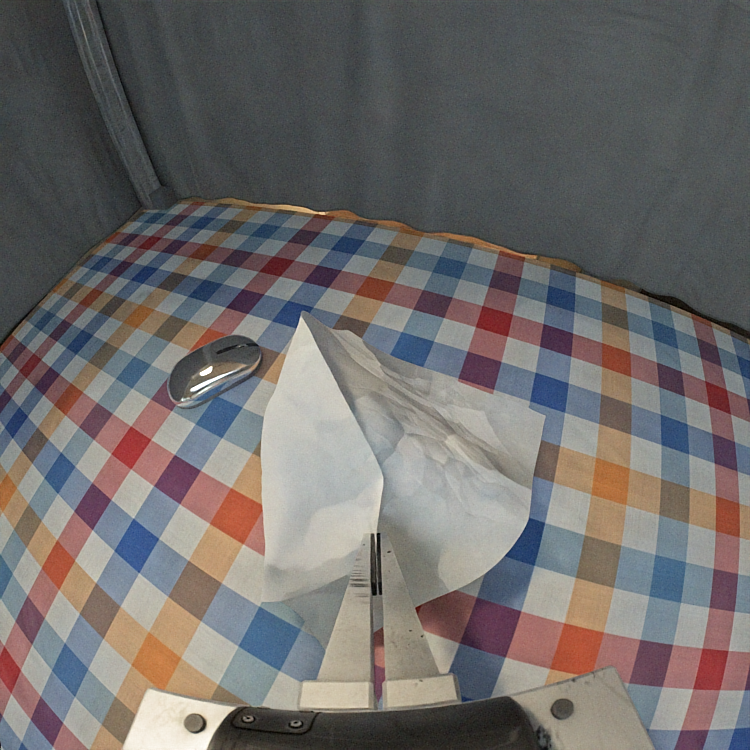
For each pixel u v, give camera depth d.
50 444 0.311
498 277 0.414
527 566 0.231
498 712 0.055
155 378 0.356
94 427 0.322
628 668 0.171
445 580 0.202
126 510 0.269
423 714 0.060
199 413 0.327
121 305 0.438
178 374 0.327
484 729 0.050
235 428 0.315
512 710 0.054
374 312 0.389
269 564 0.174
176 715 0.064
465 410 0.305
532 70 0.268
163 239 0.532
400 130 0.385
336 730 0.055
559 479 0.267
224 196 0.594
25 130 0.338
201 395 0.322
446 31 0.263
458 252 0.447
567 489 0.262
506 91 0.298
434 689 0.085
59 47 0.308
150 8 0.303
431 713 0.060
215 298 0.424
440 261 0.437
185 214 0.577
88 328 0.417
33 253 0.439
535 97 0.288
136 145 0.514
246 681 0.192
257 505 0.272
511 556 0.236
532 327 0.365
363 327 0.377
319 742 0.051
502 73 0.284
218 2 0.293
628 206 0.323
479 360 0.343
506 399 0.313
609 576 0.216
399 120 0.375
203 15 0.314
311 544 0.174
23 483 0.282
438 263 0.435
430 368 0.341
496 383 0.326
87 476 0.289
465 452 0.225
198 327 0.396
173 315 0.413
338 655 0.102
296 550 0.173
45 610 0.207
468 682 0.187
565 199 0.362
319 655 0.204
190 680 0.189
